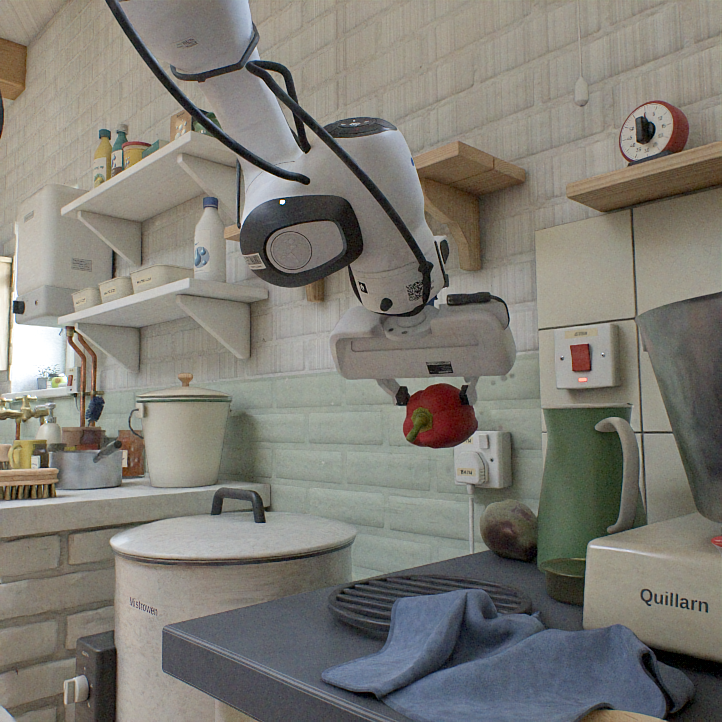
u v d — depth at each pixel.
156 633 0.871
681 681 0.419
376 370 0.766
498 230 1.105
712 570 0.466
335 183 0.614
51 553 1.186
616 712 0.372
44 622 1.168
